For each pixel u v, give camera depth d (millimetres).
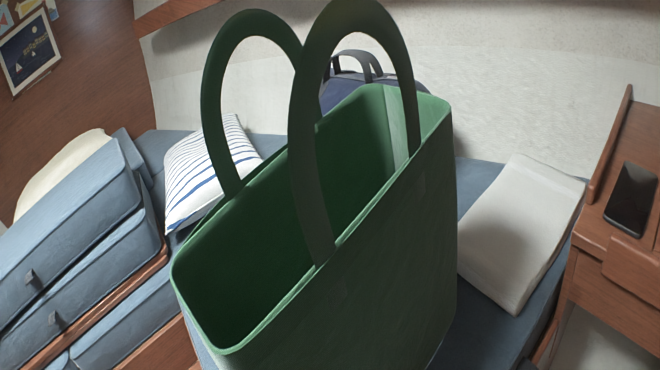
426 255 394
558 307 515
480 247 590
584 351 706
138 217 811
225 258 379
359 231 282
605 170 480
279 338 250
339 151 473
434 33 849
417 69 913
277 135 1220
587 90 647
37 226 717
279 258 436
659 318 336
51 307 704
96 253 758
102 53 1573
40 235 676
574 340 726
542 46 689
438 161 370
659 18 481
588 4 585
